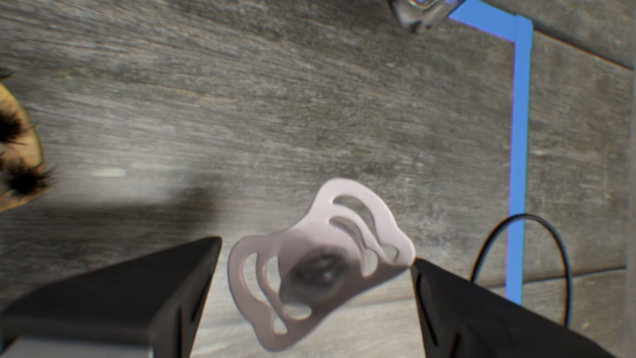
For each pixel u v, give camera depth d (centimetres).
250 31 20.8
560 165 36.2
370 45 24.9
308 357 22.8
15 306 7.2
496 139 31.4
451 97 28.7
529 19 33.5
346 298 12.9
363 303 24.8
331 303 12.9
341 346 24.0
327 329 23.5
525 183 33.4
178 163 19.0
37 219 16.2
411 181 26.8
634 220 95.3
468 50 29.6
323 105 23.2
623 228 42.7
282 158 21.8
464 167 29.5
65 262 16.7
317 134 23.0
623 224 42.7
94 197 17.2
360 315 24.7
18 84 15.8
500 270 31.9
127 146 17.9
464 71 29.4
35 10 16.1
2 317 7.0
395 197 26.1
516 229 32.8
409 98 26.6
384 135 25.6
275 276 21.7
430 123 27.7
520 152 33.0
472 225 30.1
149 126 18.4
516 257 32.9
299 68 22.3
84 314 7.2
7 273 15.7
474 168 30.1
